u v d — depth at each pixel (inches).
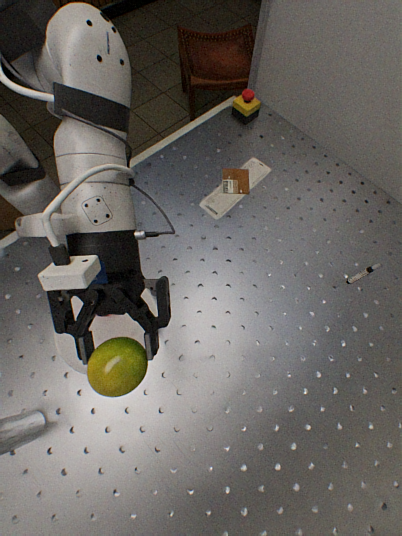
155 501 19.51
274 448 21.26
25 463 19.83
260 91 35.29
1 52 8.73
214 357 23.87
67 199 10.01
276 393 22.78
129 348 11.97
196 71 59.30
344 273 27.46
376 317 25.92
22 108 69.64
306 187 31.32
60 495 19.28
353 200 31.07
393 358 24.55
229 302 25.49
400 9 20.82
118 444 20.66
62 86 8.66
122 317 24.13
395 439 22.08
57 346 21.91
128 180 11.33
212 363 23.34
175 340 23.85
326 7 24.17
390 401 23.15
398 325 25.77
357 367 24.04
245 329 24.64
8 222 54.30
